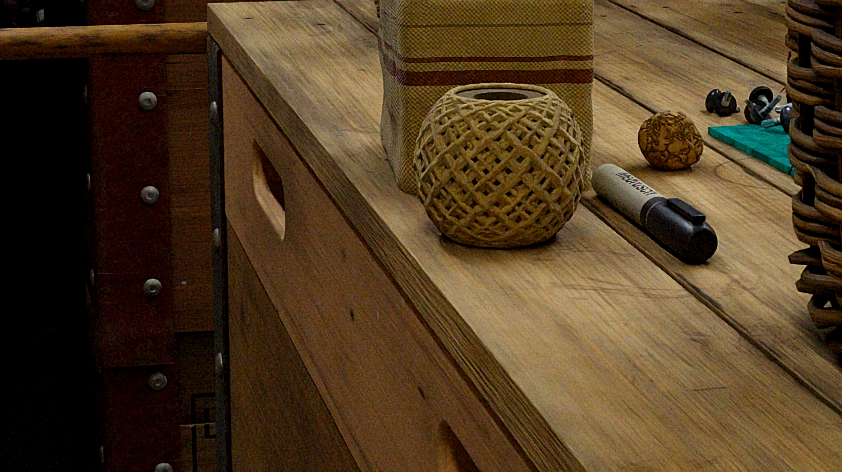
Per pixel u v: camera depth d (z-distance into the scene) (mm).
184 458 2320
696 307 849
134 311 2262
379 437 1036
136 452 2304
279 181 1457
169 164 2236
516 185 917
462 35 1021
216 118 1618
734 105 1225
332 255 1146
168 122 2226
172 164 2237
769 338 808
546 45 1025
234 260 1589
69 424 3344
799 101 761
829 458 683
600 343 802
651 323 827
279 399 1385
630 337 810
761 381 758
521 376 764
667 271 906
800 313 841
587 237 956
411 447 959
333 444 1179
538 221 929
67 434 3299
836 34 729
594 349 795
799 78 759
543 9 1020
